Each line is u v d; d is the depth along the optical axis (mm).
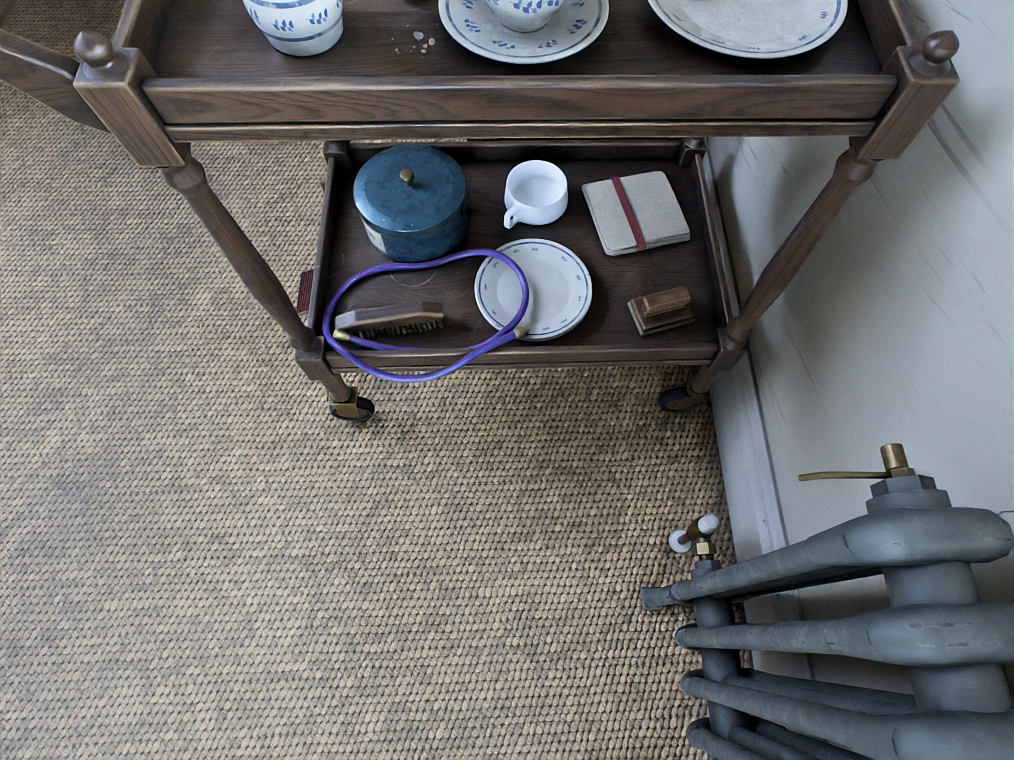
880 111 485
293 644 962
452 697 938
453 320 929
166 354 1156
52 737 903
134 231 1267
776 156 883
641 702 943
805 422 817
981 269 504
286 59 501
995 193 488
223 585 994
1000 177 483
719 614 845
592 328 930
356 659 956
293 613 980
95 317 1184
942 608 375
